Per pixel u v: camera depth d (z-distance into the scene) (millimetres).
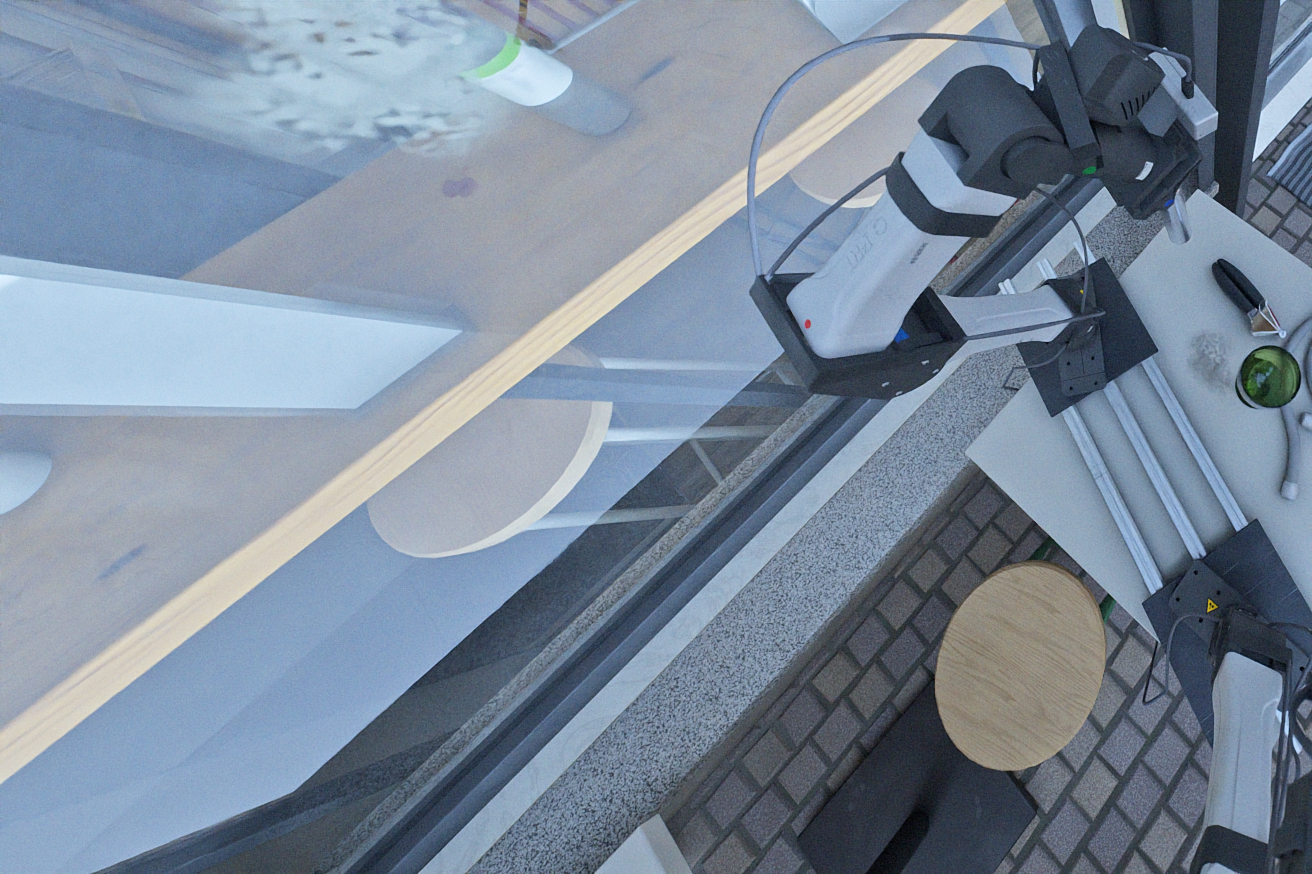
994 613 913
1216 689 501
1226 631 543
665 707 741
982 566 1322
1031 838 1133
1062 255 1012
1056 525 712
